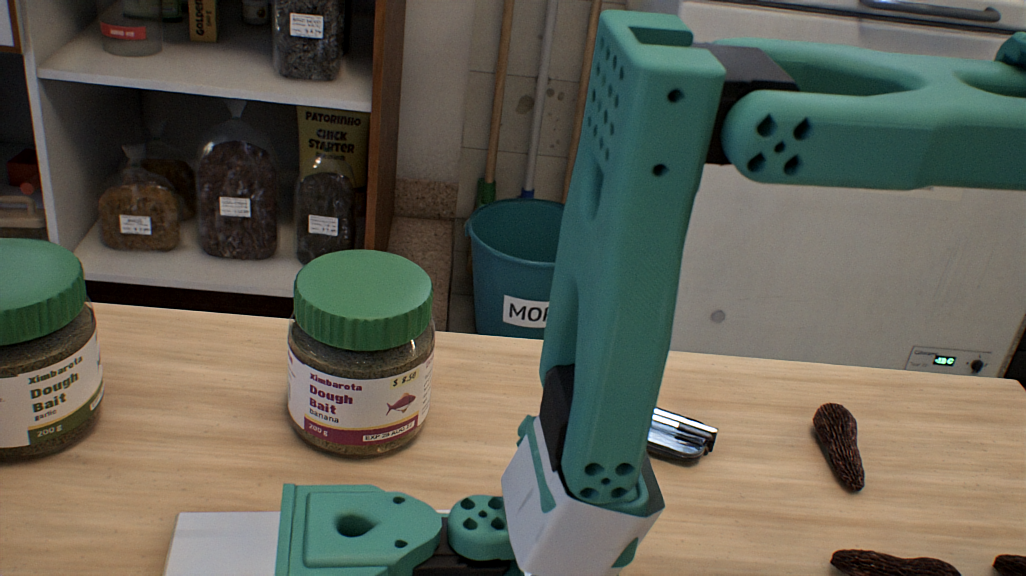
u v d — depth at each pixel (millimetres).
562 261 320
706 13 1675
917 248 1925
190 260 2051
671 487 504
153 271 1998
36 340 454
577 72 2396
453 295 2258
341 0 1826
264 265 2070
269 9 2229
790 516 497
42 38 1780
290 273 2056
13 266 451
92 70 1790
